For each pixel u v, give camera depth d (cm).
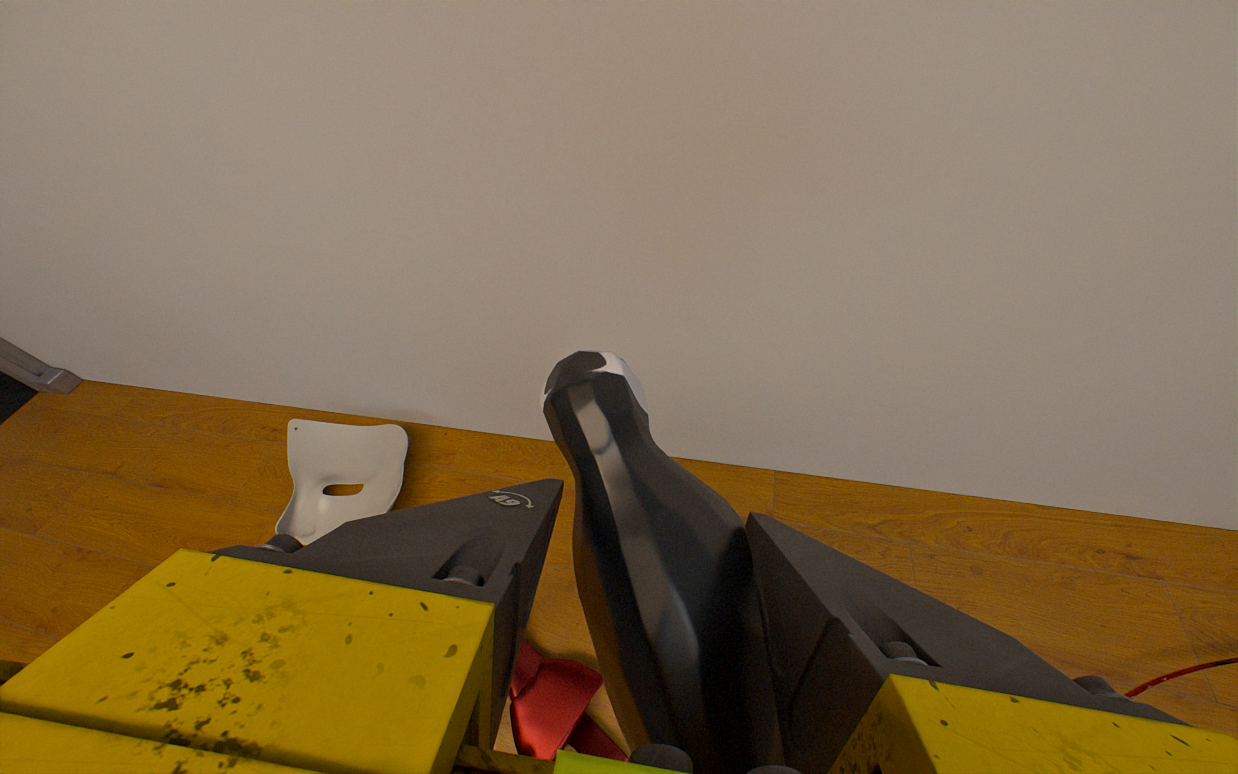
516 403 44.5
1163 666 31.2
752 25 17.5
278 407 58.1
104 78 25.8
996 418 31.5
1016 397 29.5
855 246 23.8
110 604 5.2
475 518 8.9
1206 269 20.8
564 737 31.4
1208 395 26.2
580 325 33.4
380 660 5.0
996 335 26.1
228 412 58.9
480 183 25.8
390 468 47.6
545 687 33.2
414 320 37.4
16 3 23.4
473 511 9.2
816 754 7.1
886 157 20.1
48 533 51.2
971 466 36.4
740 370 33.4
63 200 35.2
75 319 51.6
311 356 46.2
